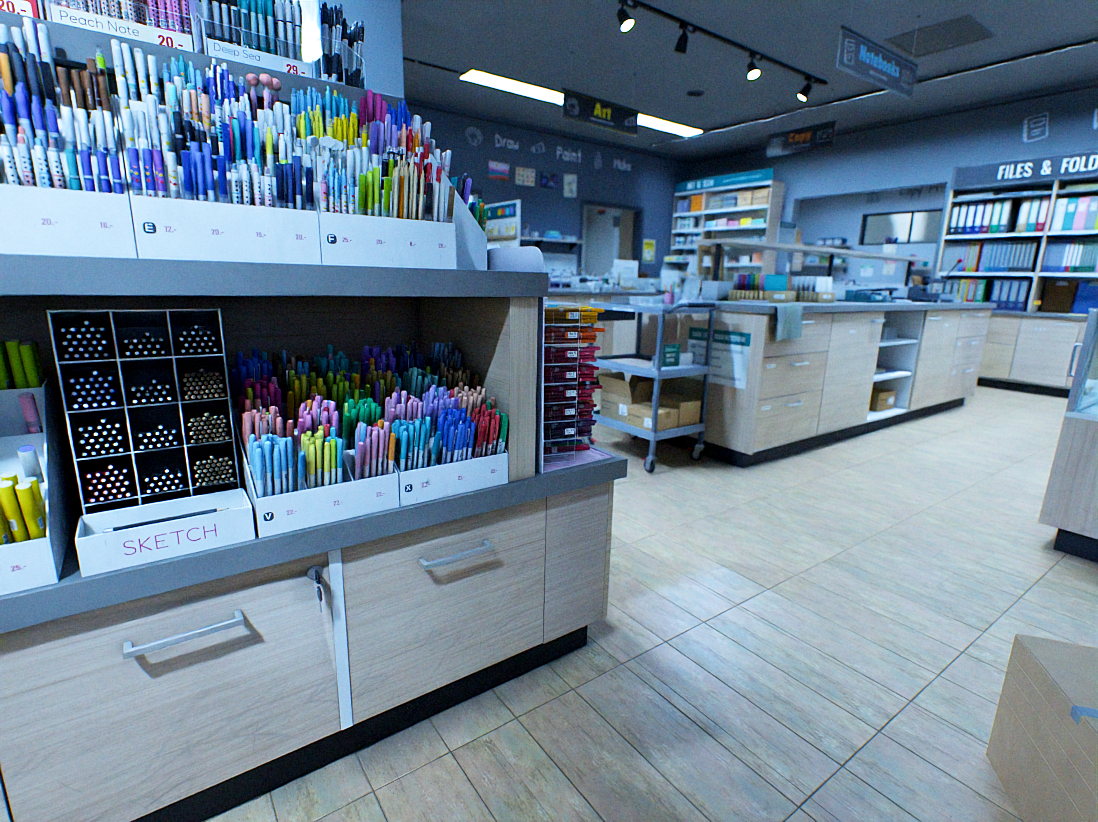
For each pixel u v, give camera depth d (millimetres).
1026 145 5798
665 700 1376
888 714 1350
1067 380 5376
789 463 3233
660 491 2747
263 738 1025
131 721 892
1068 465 2157
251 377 1071
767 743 1255
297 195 896
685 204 9079
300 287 889
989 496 2798
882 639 1637
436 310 1423
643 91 6040
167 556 866
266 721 1022
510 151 7342
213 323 1010
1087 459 2111
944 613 1777
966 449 3614
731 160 8609
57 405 1118
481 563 1237
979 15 4173
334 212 935
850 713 1351
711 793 1128
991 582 1974
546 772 1166
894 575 2004
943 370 4400
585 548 1422
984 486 2939
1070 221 5389
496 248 1332
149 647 857
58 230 735
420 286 1004
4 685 788
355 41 1156
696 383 3290
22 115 733
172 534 864
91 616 832
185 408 1053
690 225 9060
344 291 929
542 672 1462
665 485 2830
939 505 2665
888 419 4126
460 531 1188
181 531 870
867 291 4051
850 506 2623
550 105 6614
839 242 10344
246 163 904
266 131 905
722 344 3109
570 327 1346
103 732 872
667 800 1110
